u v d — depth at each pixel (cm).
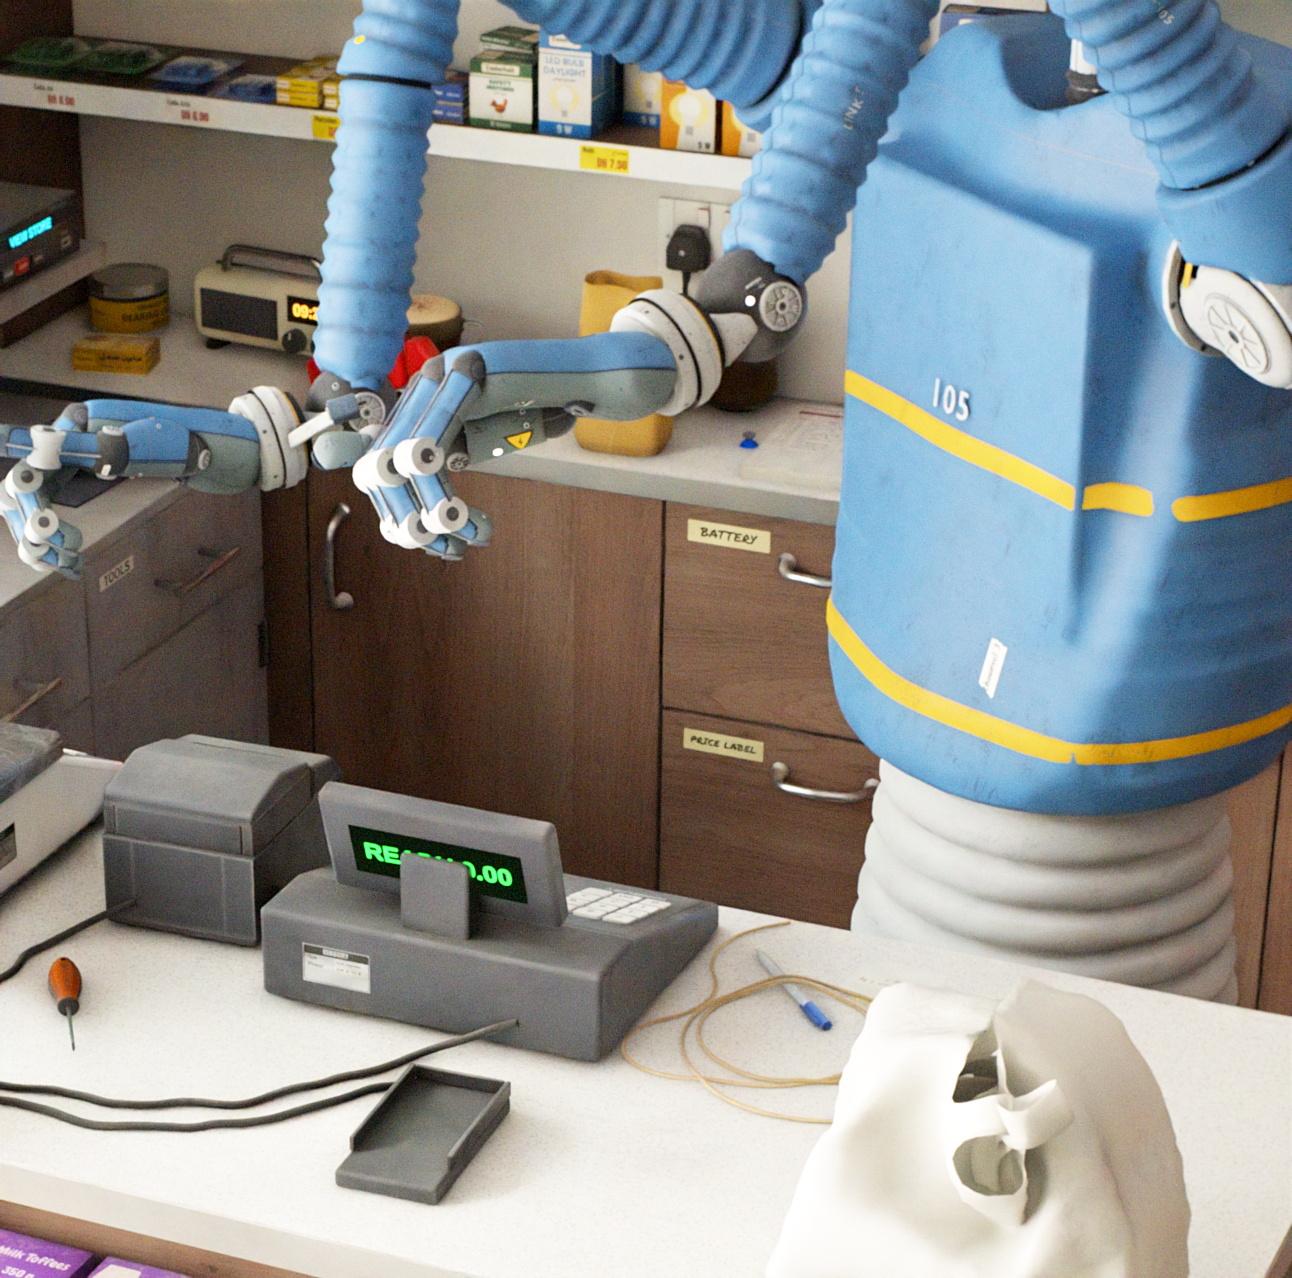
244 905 321.8
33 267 420.9
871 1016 270.4
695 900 323.6
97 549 408.1
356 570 445.5
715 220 436.5
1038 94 324.8
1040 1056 256.4
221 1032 311.9
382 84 328.0
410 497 270.2
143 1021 313.8
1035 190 318.5
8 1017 314.8
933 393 331.0
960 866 342.5
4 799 325.7
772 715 429.7
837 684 350.7
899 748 339.3
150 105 439.4
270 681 457.7
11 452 322.1
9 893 334.7
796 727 429.0
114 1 459.2
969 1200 258.2
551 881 301.8
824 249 278.6
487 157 423.6
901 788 347.7
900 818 349.8
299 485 443.9
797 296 277.6
